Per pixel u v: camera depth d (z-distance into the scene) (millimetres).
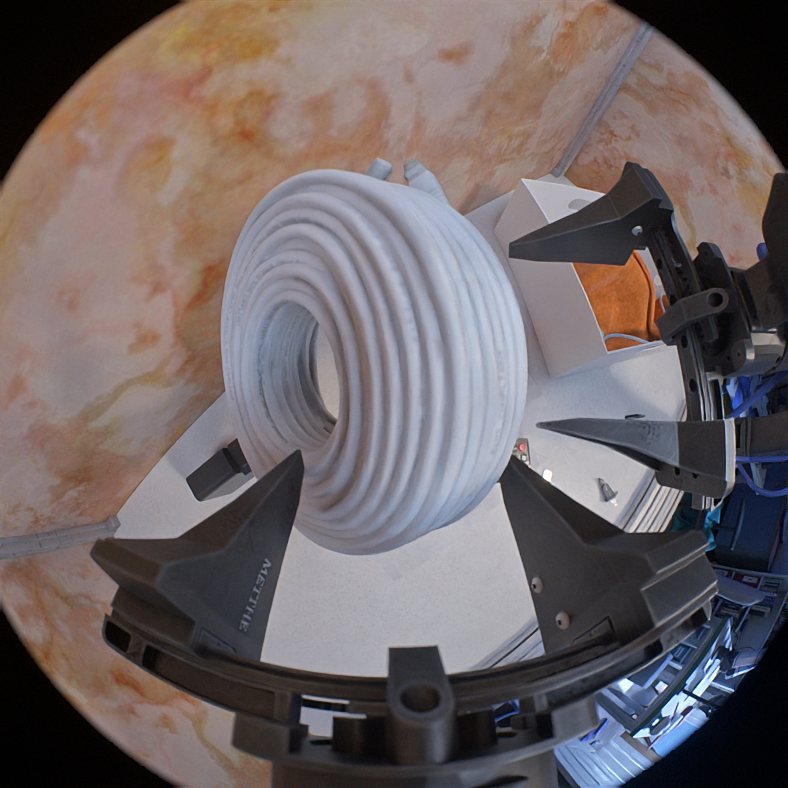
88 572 185
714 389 79
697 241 303
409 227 66
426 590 316
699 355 81
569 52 121
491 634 306
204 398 313
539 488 87
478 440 77
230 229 167
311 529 129
